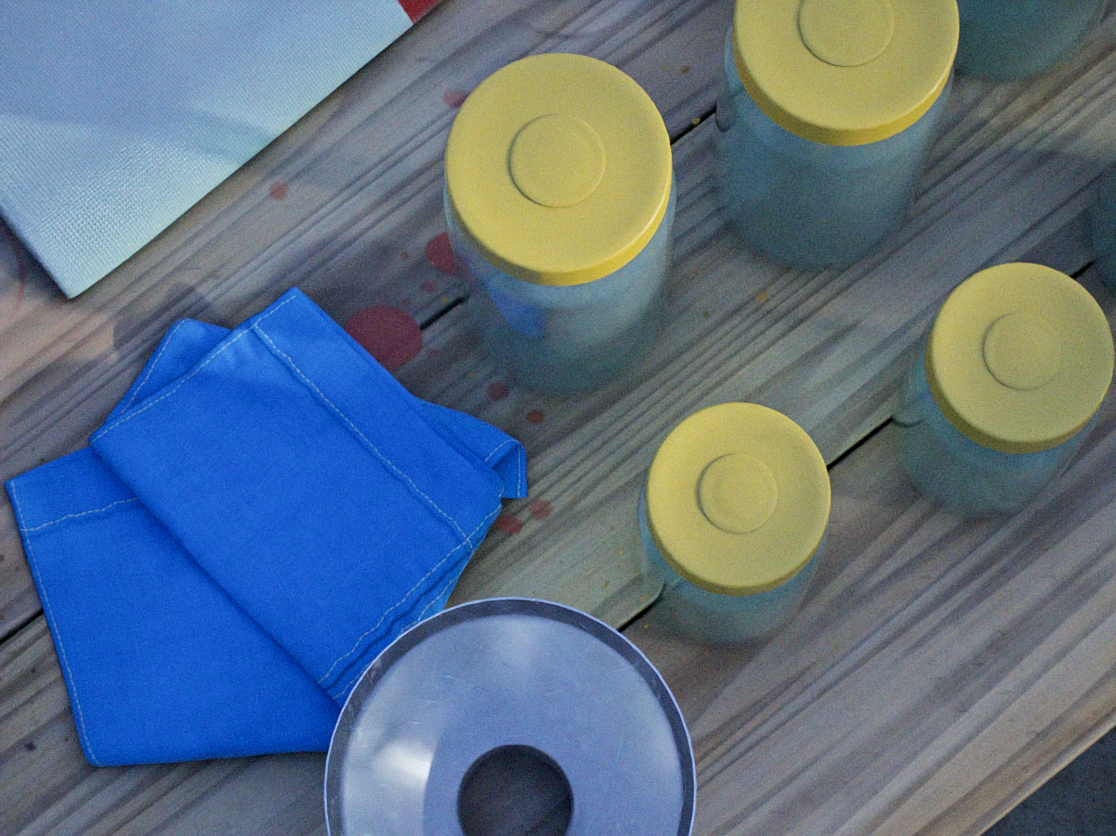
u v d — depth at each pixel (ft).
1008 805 3.263
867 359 3.425
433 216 3.489
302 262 3.474
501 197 2.969
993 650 3.316
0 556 3.369
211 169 3.482
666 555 2.998
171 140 3.474
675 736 3.082
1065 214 3.475
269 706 3.272
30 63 3.538
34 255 3.448
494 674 3.169
